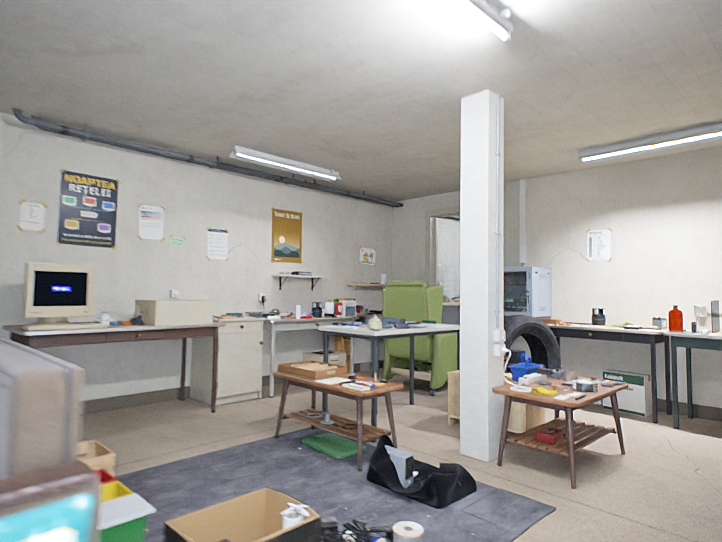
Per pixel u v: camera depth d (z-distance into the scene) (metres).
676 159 4.270
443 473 2.425
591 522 2.148
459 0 1.969
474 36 2.376
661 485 2.594
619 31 2.333
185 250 4.487
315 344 5.579
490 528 2.054
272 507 1.824
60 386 1.179
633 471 2.786
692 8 2.157
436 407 4.217
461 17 2.217
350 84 2.927
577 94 3.045
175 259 4.417
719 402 3.987
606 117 3.431
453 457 2.939
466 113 3.077
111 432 3.379
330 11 2.182
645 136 3.832
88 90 3.103
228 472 2.633
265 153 4.380
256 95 3.114
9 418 1.137
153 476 2.574
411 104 3.220
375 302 6.329
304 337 5.466
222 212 4.768
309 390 4.861
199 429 3.459
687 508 2.326
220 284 4.733
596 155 4.095
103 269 3.987
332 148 4.216
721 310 3.986
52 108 3.428
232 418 3.762
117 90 3.089
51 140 3.754
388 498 2.327
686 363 4.081
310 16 2.223
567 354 4.853
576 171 4.871
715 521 2.204
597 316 4.419
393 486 2.396
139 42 2.491
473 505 2.265
